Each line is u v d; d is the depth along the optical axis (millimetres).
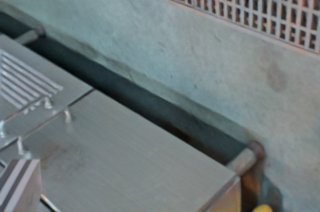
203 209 1107
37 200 241
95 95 1453
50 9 1774
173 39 1332
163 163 1210
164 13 1300
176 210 1095
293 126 1169
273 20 1097
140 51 1485
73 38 1763
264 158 1318
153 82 1525
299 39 1022
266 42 1088
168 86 1475
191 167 1190
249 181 1429
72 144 1300
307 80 1060
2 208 200
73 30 1730
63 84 1514
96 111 1396
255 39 1108
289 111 1151
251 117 1266
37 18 1896
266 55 1109
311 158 1182
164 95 1518
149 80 1536
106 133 1319
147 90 1578
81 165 1236
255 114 1248
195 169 1184
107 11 1500
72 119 1373
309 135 1145
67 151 1281
